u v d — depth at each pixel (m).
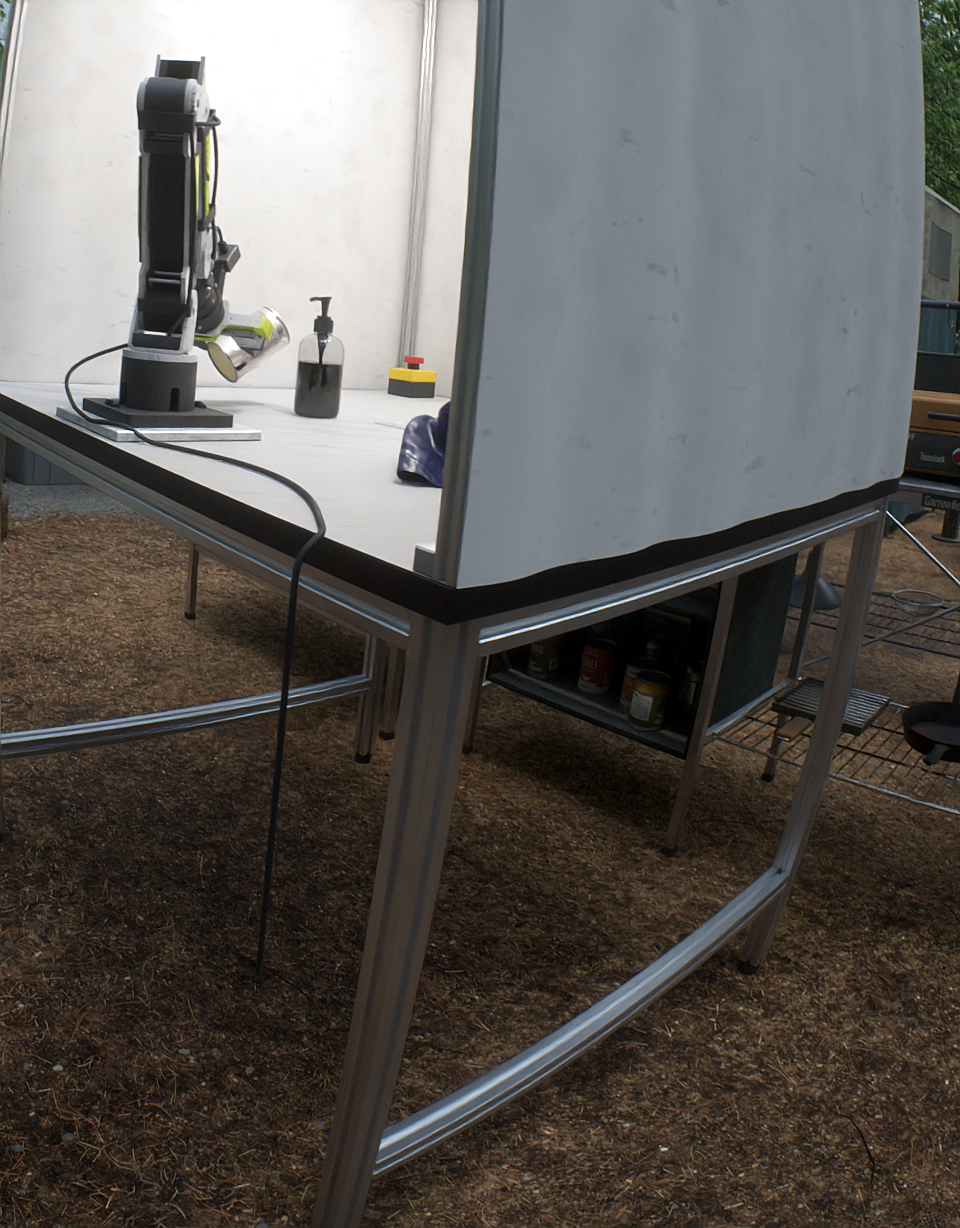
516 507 0.577
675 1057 0.914
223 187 1.707
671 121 0.666
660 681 1.683
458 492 0.563
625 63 0.635
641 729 1.670
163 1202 0.669
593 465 0.633
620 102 0.633
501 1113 0.841
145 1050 0.948
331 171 1.842
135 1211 0.648
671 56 0.665
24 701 2.053
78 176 1.540
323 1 1.816
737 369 0.740
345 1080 0.596
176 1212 0.655
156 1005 1.050
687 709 1.713
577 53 0.598
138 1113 0.820
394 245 1.947
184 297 1.115
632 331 0.646
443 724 0.580
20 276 1.486
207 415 1.095
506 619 0.609
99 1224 0.619
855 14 0.913
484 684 2.002
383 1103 0.588
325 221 1.840
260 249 1.757
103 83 1.556
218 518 0.793
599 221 0.623
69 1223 0.612
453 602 0.562
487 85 0.572
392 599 0.604
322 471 0.938
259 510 0.743
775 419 0.802
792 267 0.809
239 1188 0.705
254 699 1.762
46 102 1.494
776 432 0.806
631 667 1.770
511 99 0.561
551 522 0.608
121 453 0.960
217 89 1.688
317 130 1.823
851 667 1.080
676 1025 0.987
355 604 0.662
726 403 0.732
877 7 0.961
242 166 1.729
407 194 1.963
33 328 1.501
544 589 0.615
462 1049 0.980
